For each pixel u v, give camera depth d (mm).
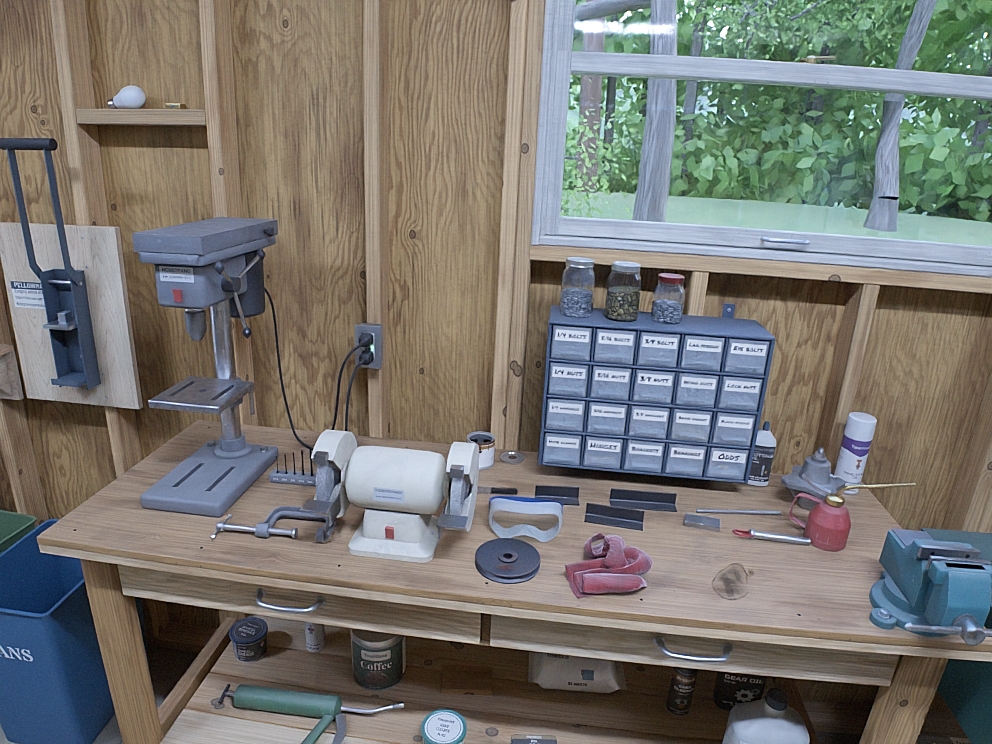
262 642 1798
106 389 1821
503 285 1604
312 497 1456
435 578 1200
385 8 1485
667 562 1277
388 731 1600
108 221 1768
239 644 1765
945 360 1613
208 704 1644
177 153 1688
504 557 1256
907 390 1650
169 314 1841
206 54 1512
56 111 1690
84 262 1703
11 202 1791
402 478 1215
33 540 1865
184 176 1706
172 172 1706
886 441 1700
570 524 1398
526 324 1651
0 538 1986
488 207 1636
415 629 1269
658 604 1153
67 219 1787
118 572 1339
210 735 1554
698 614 1130
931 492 1730
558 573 1230
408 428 1862
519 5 1399
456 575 1211
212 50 1507
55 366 1755
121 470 1930
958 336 1590
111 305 1734
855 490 1567
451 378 1796
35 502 2076
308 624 1815
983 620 994
